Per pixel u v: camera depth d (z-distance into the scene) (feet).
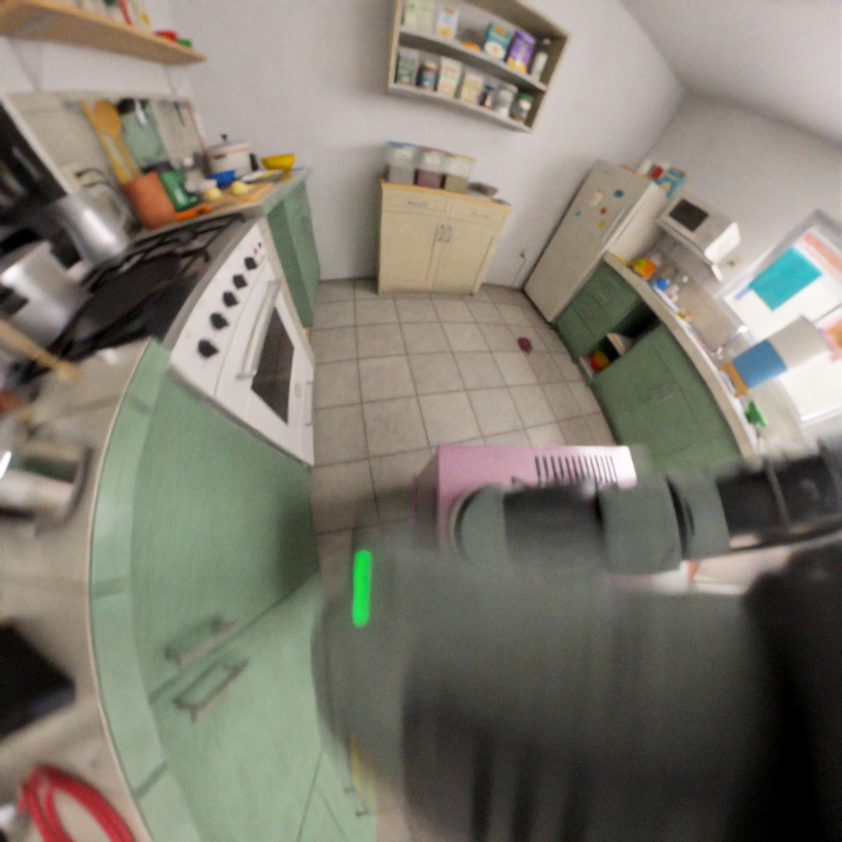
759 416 1.703
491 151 2.823
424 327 4.899
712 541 0.327
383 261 4.175
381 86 1.489
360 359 4.148
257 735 0.393
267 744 0.395
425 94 1.520
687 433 2.859
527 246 5.367
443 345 4.759
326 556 2.626
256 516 1.328
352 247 4.503
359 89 1.466
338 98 1.521
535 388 4.817
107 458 0.304
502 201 3.303
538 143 2.598
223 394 1.099
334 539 2.756
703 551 0.339
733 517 0.315
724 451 2.165
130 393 0.406
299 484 2.384
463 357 4.723
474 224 3.712
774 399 1.737
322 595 2.063
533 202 4.020
